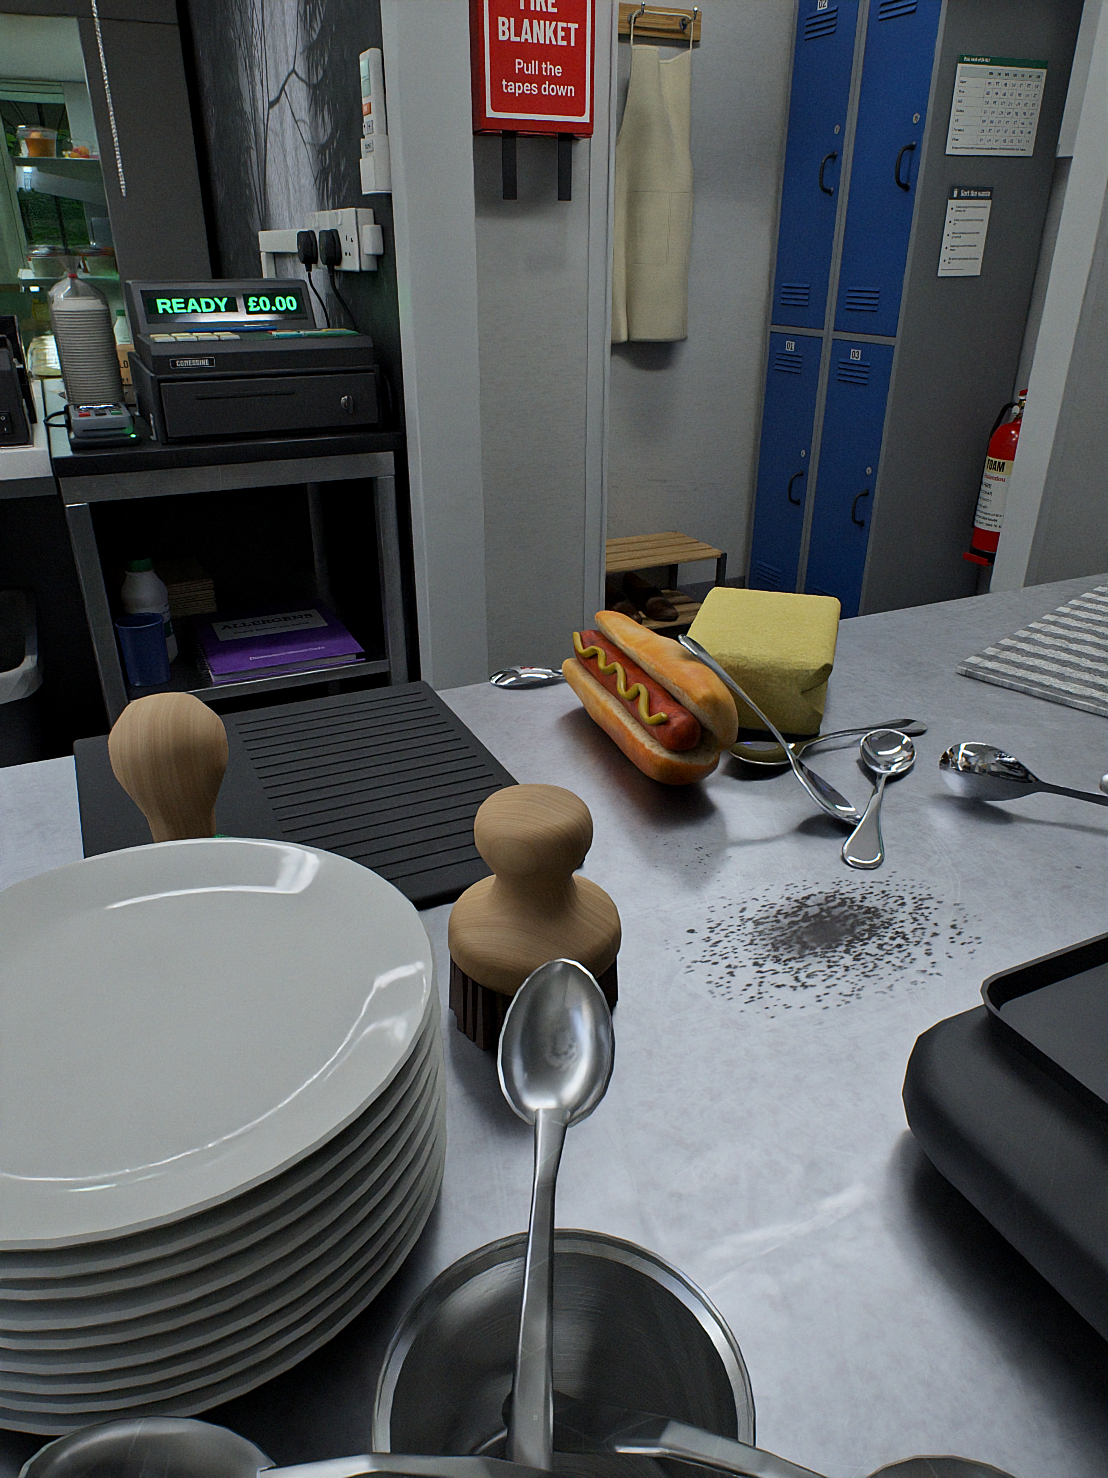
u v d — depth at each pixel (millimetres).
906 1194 306
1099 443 2247
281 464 1508
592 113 1469
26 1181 226
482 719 613
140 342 1516
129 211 2669
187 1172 227
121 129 2593
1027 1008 320
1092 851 480
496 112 1414
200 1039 271
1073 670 673
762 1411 249
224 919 316
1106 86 1930
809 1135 327
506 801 346
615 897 446
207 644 1722
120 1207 214
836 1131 328
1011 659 691
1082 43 2492
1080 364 2127
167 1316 222
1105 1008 320
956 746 523
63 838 490
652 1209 302
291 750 560
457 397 1484
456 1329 220
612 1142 324
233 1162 226
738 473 3424
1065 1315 272
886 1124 331
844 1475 236
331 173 1669
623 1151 321
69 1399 228
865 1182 310
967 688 656
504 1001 351
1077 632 739
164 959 302
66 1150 236
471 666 1669
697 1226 296
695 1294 212
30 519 2232
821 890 451
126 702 1549
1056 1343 265
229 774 537
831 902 442
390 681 1733
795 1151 321
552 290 1593
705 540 3474
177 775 394
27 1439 243
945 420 2876
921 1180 311
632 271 2926
